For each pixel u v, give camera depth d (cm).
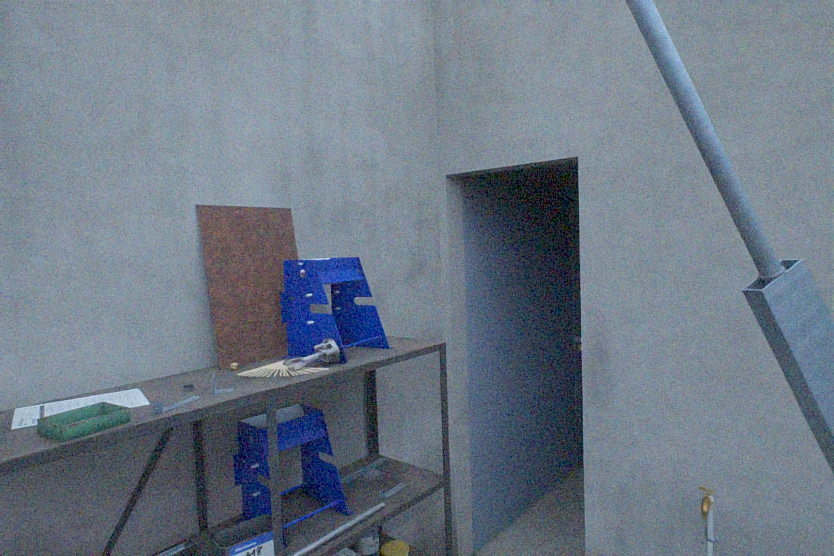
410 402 274.2
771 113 192.2
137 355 170.2
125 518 166.0
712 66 203.2
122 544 167.3
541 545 316.8
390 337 234.4
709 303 209.3
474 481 311.8
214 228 188.2
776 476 198.7
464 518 304.2
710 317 209.4
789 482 196.2
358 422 245.8
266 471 178.8
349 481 220.1
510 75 258.4
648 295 223.9
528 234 359.7
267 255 203.1
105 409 133.9
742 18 195.9
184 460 182.4
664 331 220.7
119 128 165.5
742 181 199.4
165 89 176.3
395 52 263.0
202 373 177.1
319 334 191.6
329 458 232.5
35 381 149.2
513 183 343.5
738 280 202.4
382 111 256.2
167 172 177.1
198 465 183.9
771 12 190.2
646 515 230.5
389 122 260.1
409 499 203.1
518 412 351.4
